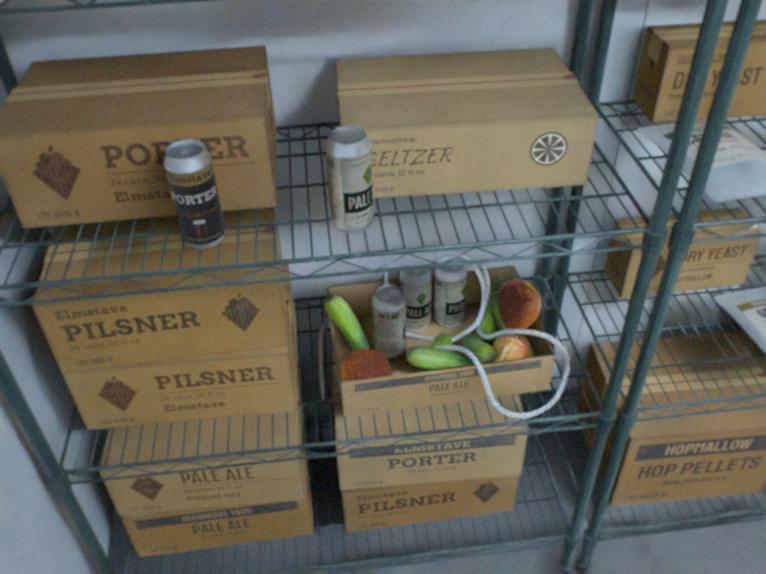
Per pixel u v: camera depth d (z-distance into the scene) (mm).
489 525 1899
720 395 1672
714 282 1671
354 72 1273
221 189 1155
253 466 1499
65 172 1103
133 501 1543
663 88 1334
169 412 1393
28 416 1214
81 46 1289
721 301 1615
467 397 1432
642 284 1184
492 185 1204
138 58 1252
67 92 1154
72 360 1275
